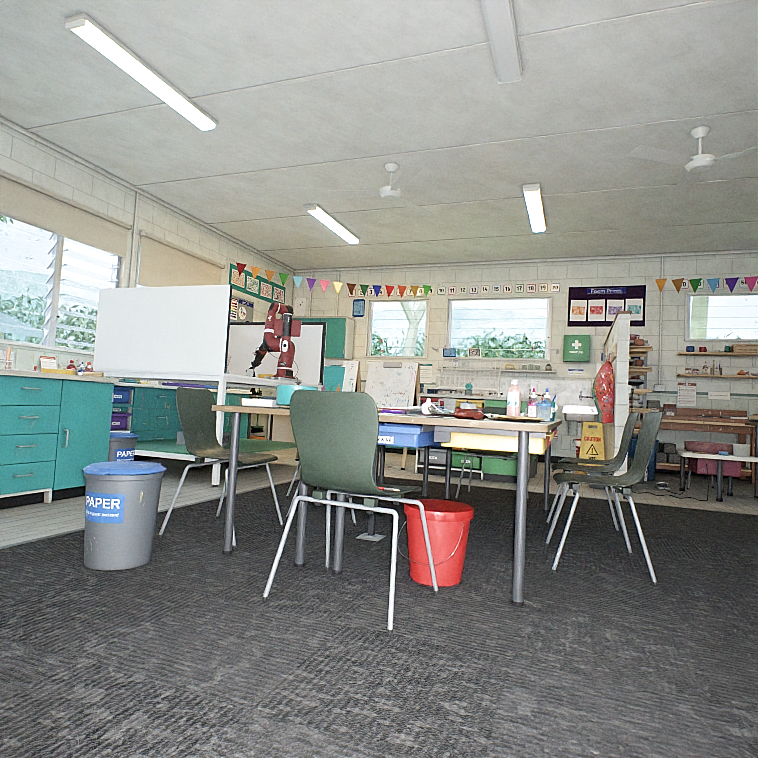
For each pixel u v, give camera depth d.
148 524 2.070
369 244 7.307
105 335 4.353
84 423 3.274
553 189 5.213
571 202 5.507
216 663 1.336
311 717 1.129
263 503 3.415
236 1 2.962
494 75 3.493
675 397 6.870
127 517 2.000
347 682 1.278
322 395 1.673
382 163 4.850
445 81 3.585
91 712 1.105
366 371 8.398
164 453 4.092
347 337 8.270
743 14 2.860
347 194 4.948
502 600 1.891
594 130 4.084
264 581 1.955
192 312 4.079
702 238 6.375
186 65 3.562
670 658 1.501
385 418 1.990
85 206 5.102
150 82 3.666
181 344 4.092
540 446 1.994
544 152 4.485
